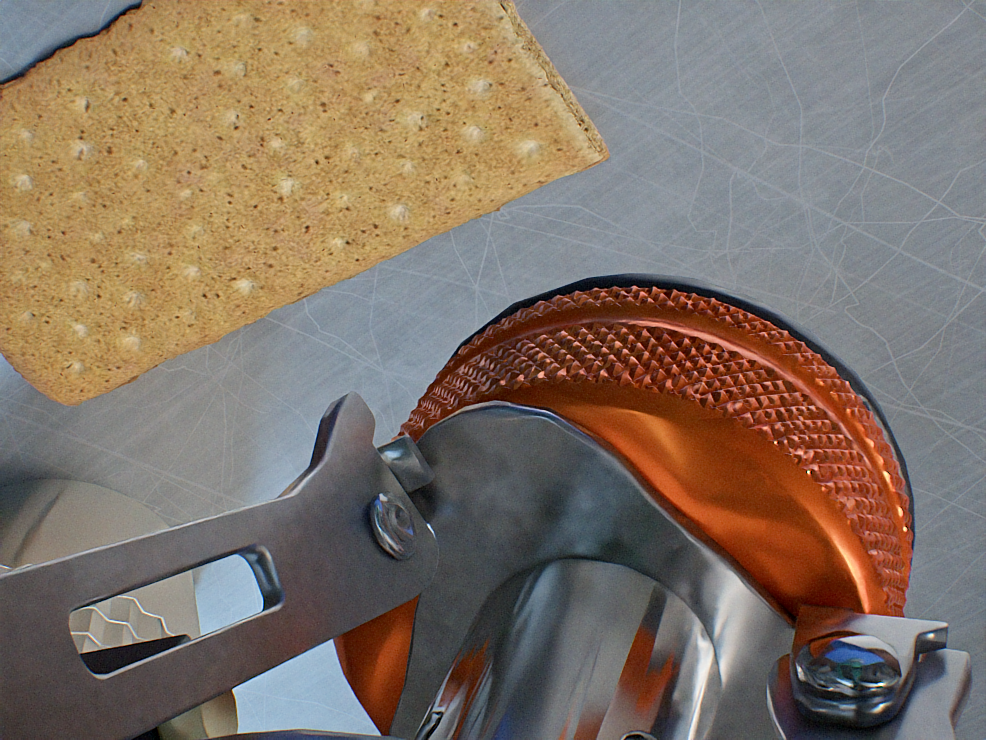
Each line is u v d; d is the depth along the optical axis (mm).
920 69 357
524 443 105
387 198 377
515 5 355
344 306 399
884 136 366
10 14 362
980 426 407
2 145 375
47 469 431
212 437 423
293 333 404
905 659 100
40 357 406
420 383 410
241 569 447
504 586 107
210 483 431
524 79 359
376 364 407
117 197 380
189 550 87
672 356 109
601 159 372
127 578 83
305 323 402
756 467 105
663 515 105
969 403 404
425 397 117
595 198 379
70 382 410
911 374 400
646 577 106
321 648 461
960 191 373
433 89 361
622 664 99
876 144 368
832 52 356
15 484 434
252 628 89
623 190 377
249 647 88
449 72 358
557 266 389
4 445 428
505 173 371
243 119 368
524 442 105
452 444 106
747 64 359
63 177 378
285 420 418
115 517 426
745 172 373
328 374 410
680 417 105
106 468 430
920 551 430
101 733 77
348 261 387
